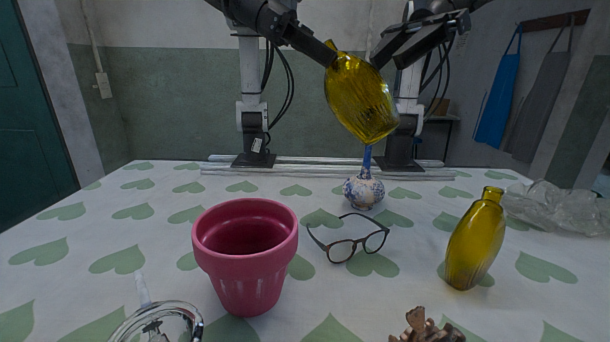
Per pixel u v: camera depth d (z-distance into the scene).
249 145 0.801
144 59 1.335
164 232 0.539
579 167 1.575
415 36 0.389
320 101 1.419
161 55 1.328
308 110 1.438
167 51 1.321
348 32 1.292
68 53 1.115
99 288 0.404
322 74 1.366
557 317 0.369
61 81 1.158
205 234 0.374
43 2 1.043
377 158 0.879
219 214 0.396
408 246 0.510
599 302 0.394
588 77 1.377
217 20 1.269
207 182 0.768
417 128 0.765
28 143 1.288
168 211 0.615
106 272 0.434
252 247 0.430
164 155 1.535
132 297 0.389
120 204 0.642
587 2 1.556
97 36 1.267
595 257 0.488
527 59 1.958
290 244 0.322
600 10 1.315
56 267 0.443
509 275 0.442
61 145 1.293
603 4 1.302
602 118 1.461
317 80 1.378
